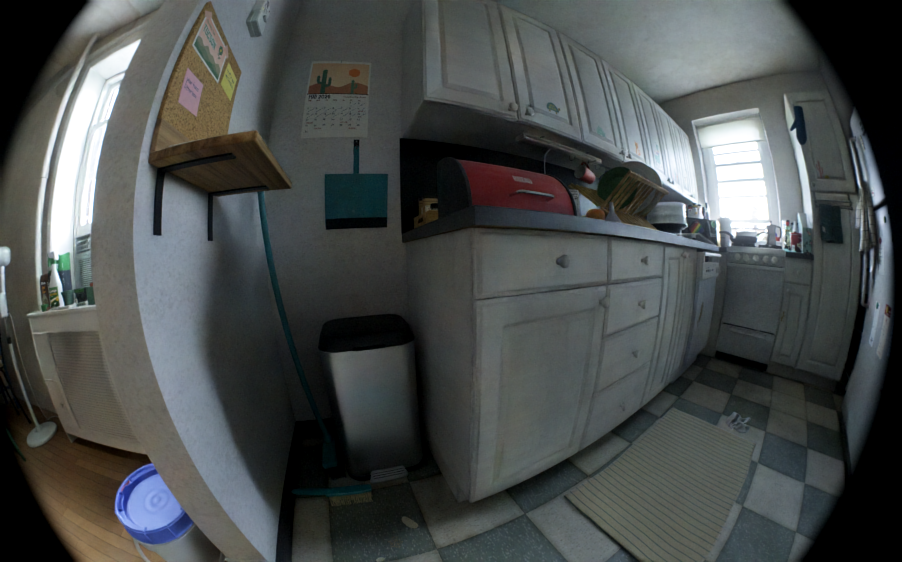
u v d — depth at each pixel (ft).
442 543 1.710
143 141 0.566
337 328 2.586
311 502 2.087
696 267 3.318
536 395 1.960
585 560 1.238
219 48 0.860
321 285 3.149
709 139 4.617
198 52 0.670
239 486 1.171
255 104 1.921
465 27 2.250
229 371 1.575
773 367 2.543
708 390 3.160
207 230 1.386
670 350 3.081
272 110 2.527
